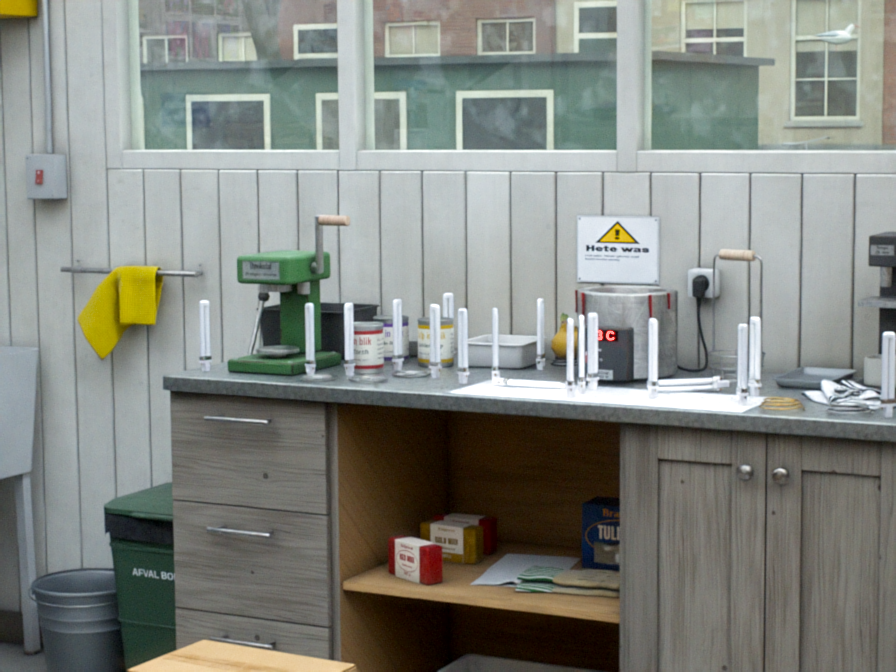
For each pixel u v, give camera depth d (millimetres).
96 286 5202
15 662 5267
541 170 4564
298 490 4285
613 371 4165
